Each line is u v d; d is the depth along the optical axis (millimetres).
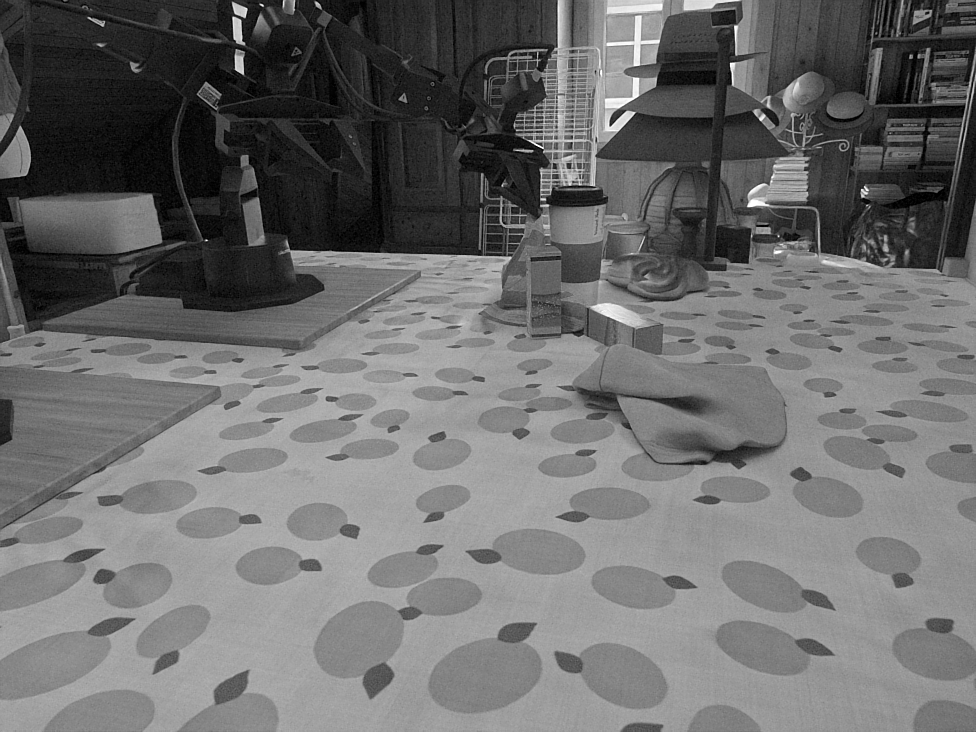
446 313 1010
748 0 4357
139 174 6072
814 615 400
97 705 353
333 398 723
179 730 337
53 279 3222
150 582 445
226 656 382
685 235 1834
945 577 428
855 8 4212
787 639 382
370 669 371
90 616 416
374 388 745
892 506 503
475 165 949
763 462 570
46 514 525
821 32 4301
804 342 846
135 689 362
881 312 954
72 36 4142
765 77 4451
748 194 4486
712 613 404
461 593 426
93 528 506
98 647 392
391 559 461
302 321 945
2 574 457
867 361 780
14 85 2326
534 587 430
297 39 709
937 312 947
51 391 727
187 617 413
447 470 572
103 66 4620
